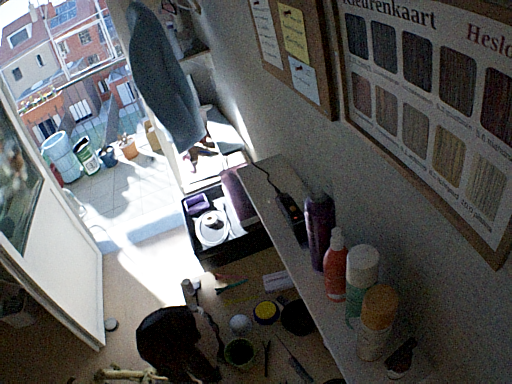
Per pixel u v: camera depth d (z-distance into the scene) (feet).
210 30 4.412
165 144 7.380
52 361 6.100
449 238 1.144
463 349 1.196
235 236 4.281
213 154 5.604
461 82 0.799
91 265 7.500
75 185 11.556
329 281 1.815
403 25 0.905
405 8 0.851
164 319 2.300
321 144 2.175
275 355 3.178
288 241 2.396
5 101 5.196
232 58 3.771
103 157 11.390
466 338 1.159
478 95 0.733
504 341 0.891
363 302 1.300
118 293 7.360
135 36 3.313
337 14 1.245
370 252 1.426
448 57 0.783
